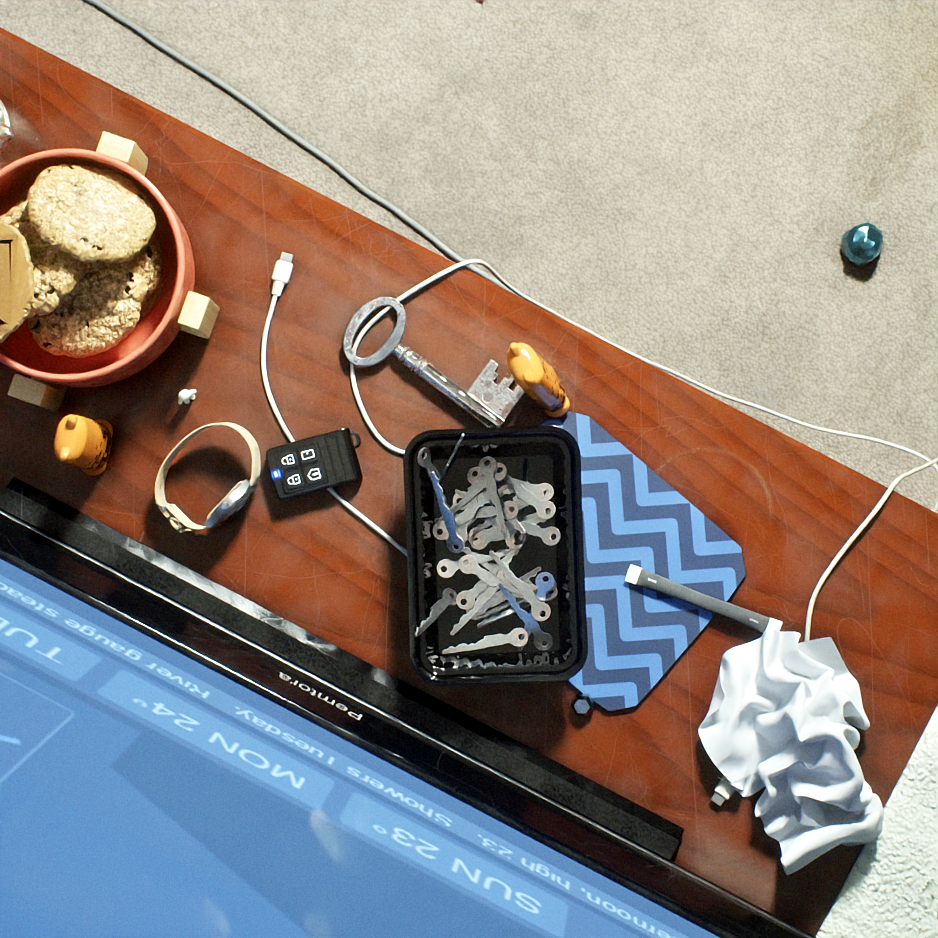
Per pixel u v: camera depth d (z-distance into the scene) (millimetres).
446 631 1372
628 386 1385
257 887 1027
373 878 1104
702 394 1386
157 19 2008
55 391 1353
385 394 1385
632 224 1996
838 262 1994
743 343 1989
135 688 1192
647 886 1276
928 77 2004
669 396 1385
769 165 1999
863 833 1332
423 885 1127
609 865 1279
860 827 1328
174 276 1366
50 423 1384
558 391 1342
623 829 1356
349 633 1376
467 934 1095
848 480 1381
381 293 1389
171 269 1367
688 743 1371
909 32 2007
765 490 1381
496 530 1366
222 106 2003
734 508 1380
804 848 1323
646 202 1997
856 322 1990
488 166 1999
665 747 1371
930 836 1364
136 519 1380
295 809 1140
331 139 2001
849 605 1377
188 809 1073
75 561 1328
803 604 1377
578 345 1387
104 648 1227
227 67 2005
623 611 1373
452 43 2006
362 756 1265
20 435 1383
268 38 2007
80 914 917
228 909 990
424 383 1385
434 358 1386
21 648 1166
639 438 1383
